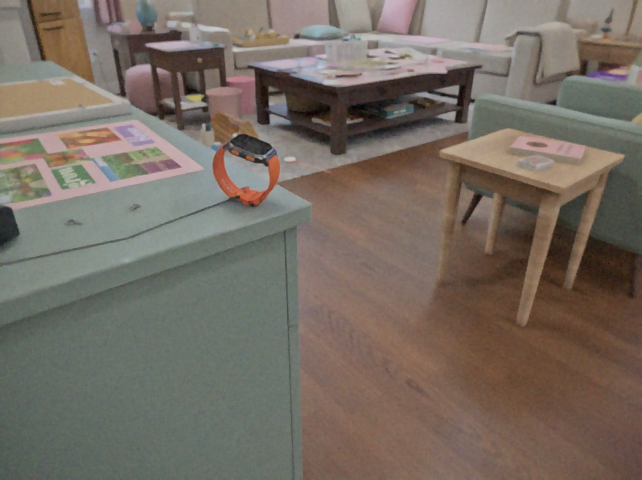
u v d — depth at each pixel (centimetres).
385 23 548.0
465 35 493.2
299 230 223.6
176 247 47.3
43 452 48.0
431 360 148.6
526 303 158.4
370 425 127.0
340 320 165.6
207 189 59.7
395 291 180.9
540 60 383.1
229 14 471.8
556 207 142.0
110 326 47.4
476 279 188.3
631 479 113.8
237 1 473.3
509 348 153.6
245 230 51.7
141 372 51.7
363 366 146.2
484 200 254.5
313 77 313.7
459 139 349.0
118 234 49.3
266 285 58.2
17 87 102.5
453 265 197.3
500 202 192.0
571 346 154.5
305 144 334.2
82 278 42.6
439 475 114.4
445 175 286.0
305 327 162.2
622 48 377.2
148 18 431.6
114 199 56.9
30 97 94.3
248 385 62.8
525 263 199.0
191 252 48.5
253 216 53.1
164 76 386.2
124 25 418.7
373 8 597.3
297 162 302.1
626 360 149.0
